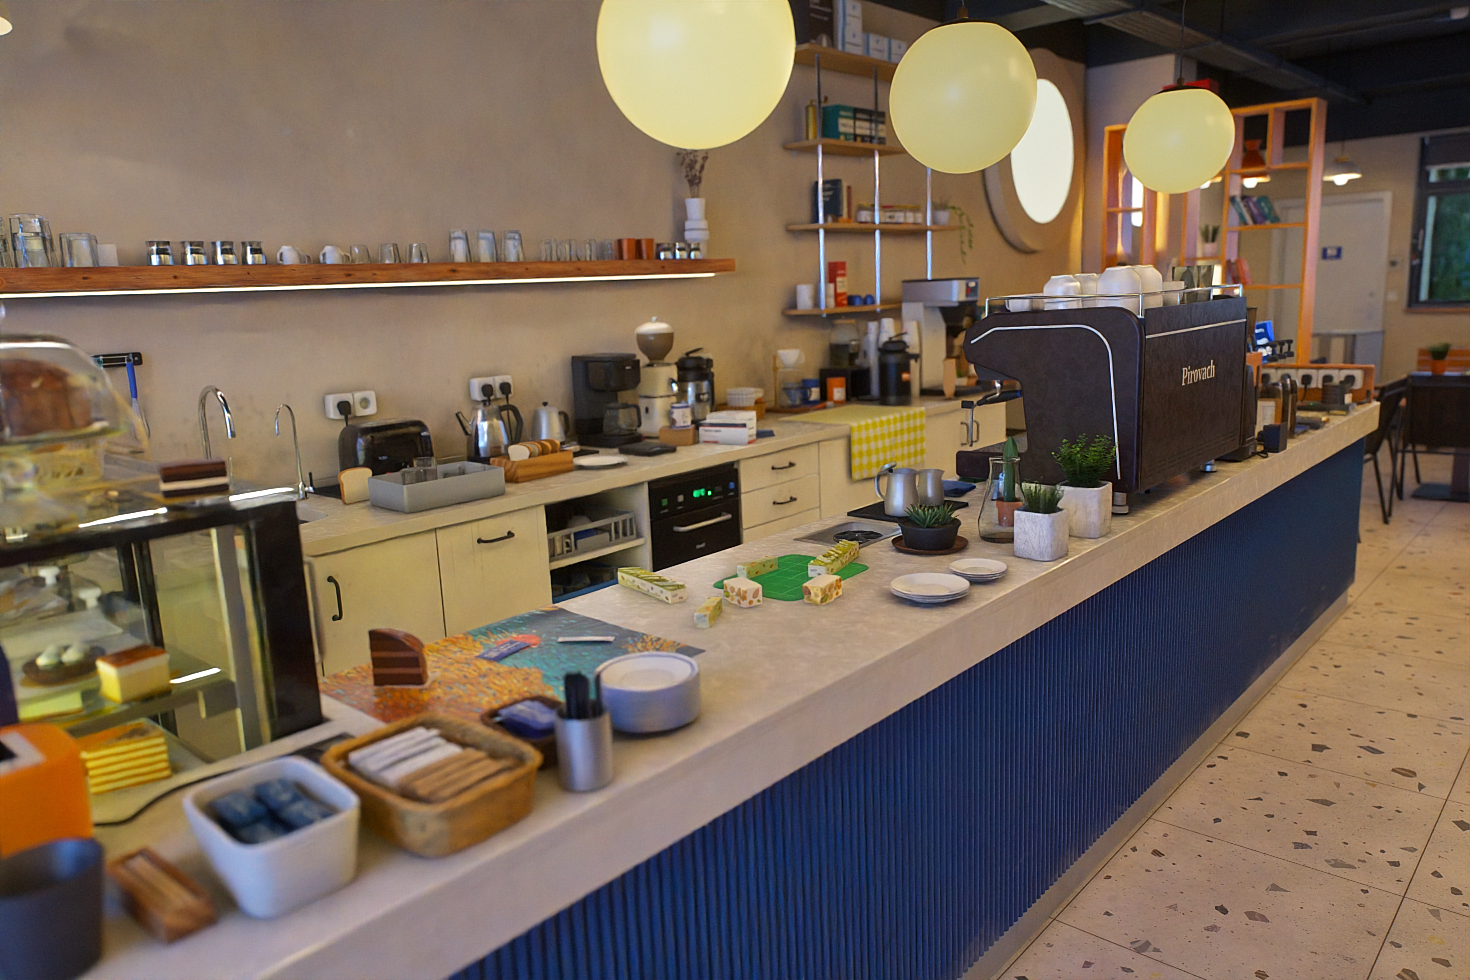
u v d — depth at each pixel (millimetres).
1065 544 2252
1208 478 3013
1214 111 3218
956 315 5309
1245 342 3035
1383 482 7064
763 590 2094
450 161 3730
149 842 1216
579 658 1756
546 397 4149
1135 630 2668
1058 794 2400
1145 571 2689
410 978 1087
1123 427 2509
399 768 1247
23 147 2784
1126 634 2634
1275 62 7189
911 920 1950
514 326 4002
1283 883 2567
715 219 4771
